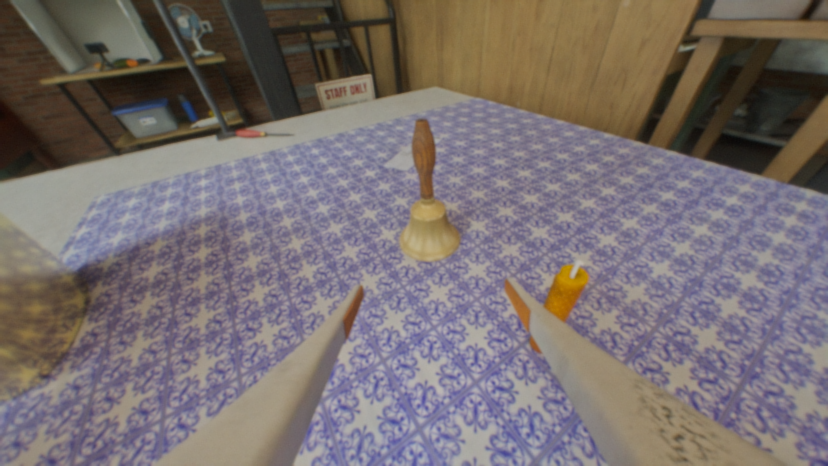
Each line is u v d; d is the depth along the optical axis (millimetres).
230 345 258
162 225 420
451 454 187
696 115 932
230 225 410
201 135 3071
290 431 71
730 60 836
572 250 331
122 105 2496
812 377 210
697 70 578
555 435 192
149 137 2493
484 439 192
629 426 64
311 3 1711
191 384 232
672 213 376
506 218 387
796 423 189
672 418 65
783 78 1989
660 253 320
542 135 616
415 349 246
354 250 352
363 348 249
